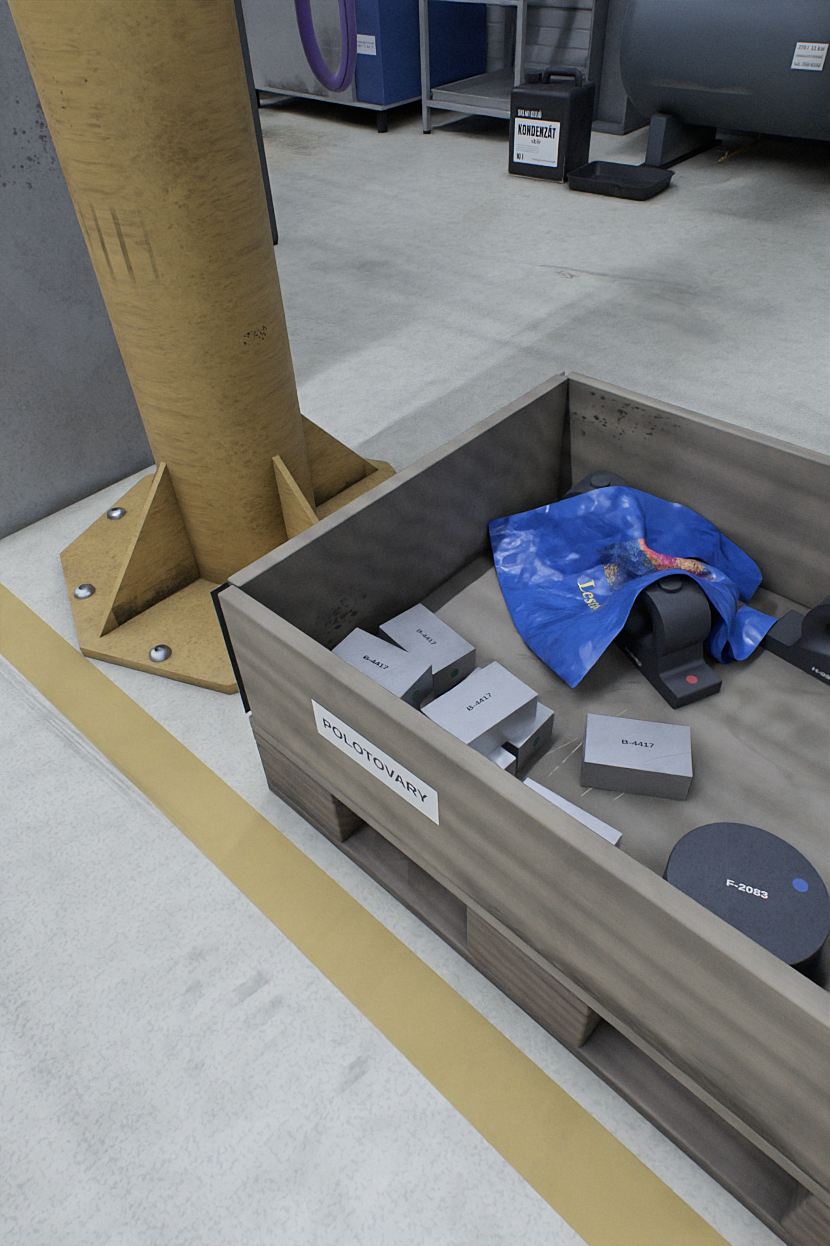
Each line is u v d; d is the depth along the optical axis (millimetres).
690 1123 718
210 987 844
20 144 1193
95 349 1410
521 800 595
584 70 3428
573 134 2753
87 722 1117
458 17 3449
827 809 802
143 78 825
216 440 1104
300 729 824
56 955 877
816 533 950
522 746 826
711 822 796
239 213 952
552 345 1914
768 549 1005
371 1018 813
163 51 818
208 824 987
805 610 1009
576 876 587
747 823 794
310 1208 704
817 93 2420
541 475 1140
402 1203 703
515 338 1951
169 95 842
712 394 1707
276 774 963
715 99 2630
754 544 1015
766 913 661
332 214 2702
